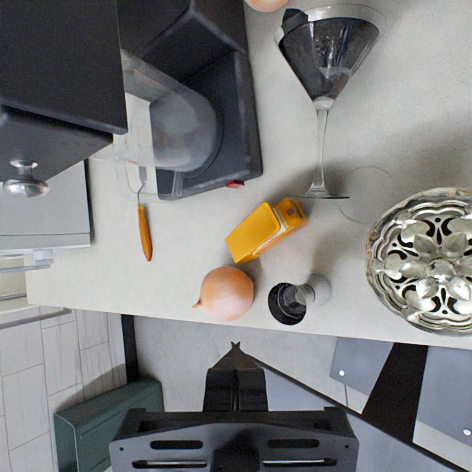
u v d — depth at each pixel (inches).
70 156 10.10
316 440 7.67
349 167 13.25
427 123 11.38
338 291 13.80
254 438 6.61
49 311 68.83
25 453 62.35
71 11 8.08
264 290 16.31
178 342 74.53
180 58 15.43
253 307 16.81
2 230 21.64
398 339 12.33
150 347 81.88
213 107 15.90
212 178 16.35
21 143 8.61
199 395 70.70
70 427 68.59
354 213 13.20
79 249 29.56
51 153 9.64
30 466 62.79
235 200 17.26
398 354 35.71
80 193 26.57
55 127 7.98
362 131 12.84
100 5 8.84
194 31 13.62
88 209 28.08
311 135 14.27
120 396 72.10
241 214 17.04
